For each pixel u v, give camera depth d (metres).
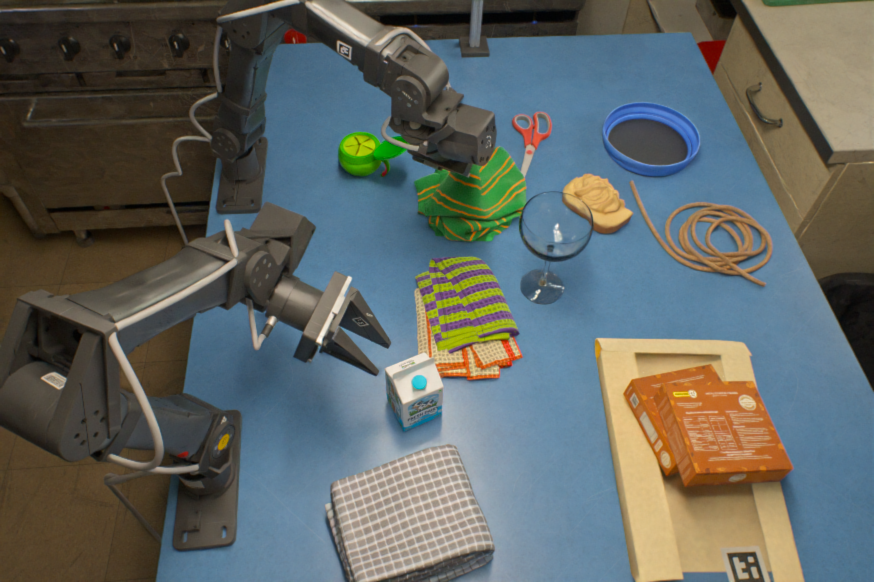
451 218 1.204
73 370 0.578
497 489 0.952
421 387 0.932
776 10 1.627
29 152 1.895
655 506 0.898
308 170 1.304
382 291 1.144
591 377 1.058
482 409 1.022
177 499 0.922
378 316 1.114
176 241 2.343
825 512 0.944
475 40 1.517
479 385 1.046
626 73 1.502
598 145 1.365
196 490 0.906
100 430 0.622
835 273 1.673
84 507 1.810
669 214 1.261
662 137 1.376
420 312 1.109
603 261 1.193
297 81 1.458
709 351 1.072
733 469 0.864
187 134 1.893
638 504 0.904
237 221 1.225
